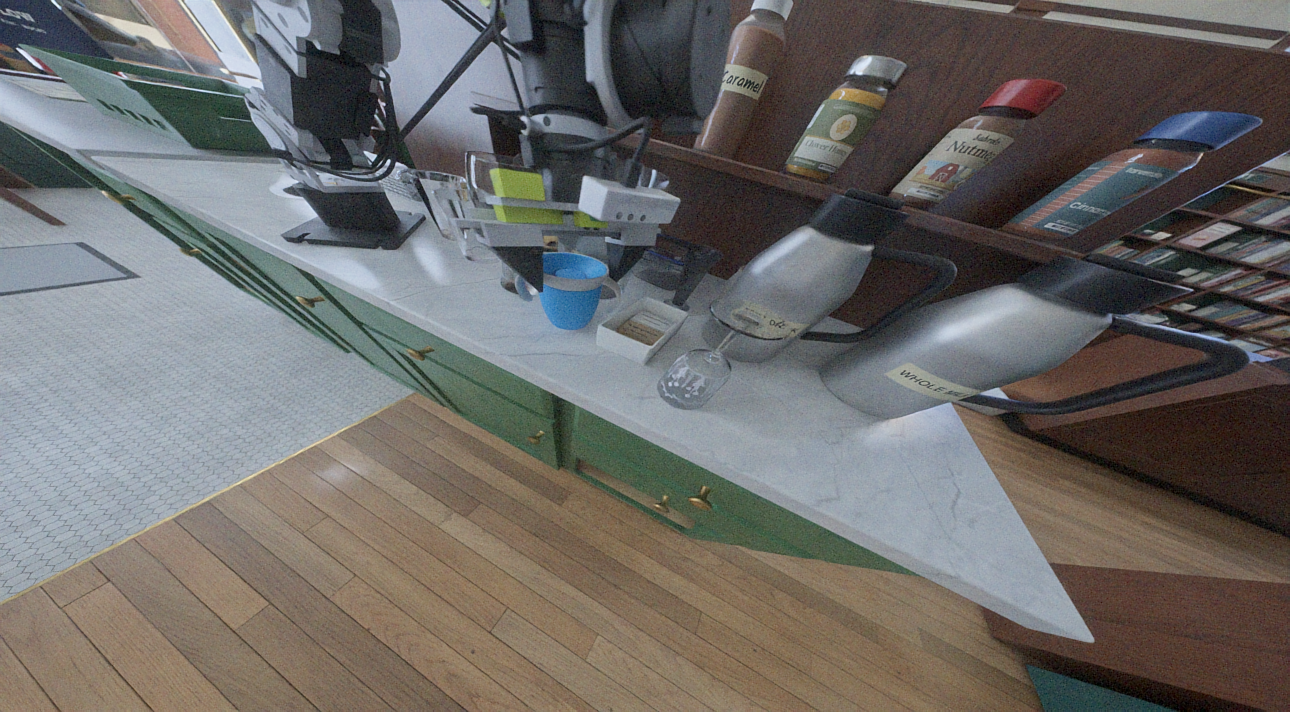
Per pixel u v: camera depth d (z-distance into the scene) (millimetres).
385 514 767
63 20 804
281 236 360
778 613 779
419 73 568
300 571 650
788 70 352
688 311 454
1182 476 1490
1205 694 565
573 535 822
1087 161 307
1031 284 219
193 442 804
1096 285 192
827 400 343
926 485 269
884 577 916
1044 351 217
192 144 556
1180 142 254
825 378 365
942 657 780
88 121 552
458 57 513
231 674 528
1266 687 526
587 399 268
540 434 516
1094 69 268
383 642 595
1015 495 1335
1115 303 191
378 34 216
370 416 973
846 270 246
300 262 355
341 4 193
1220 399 1199
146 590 583
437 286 358
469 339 295
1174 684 593
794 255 254
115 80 477
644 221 205
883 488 255
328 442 880
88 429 776
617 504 917
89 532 629
